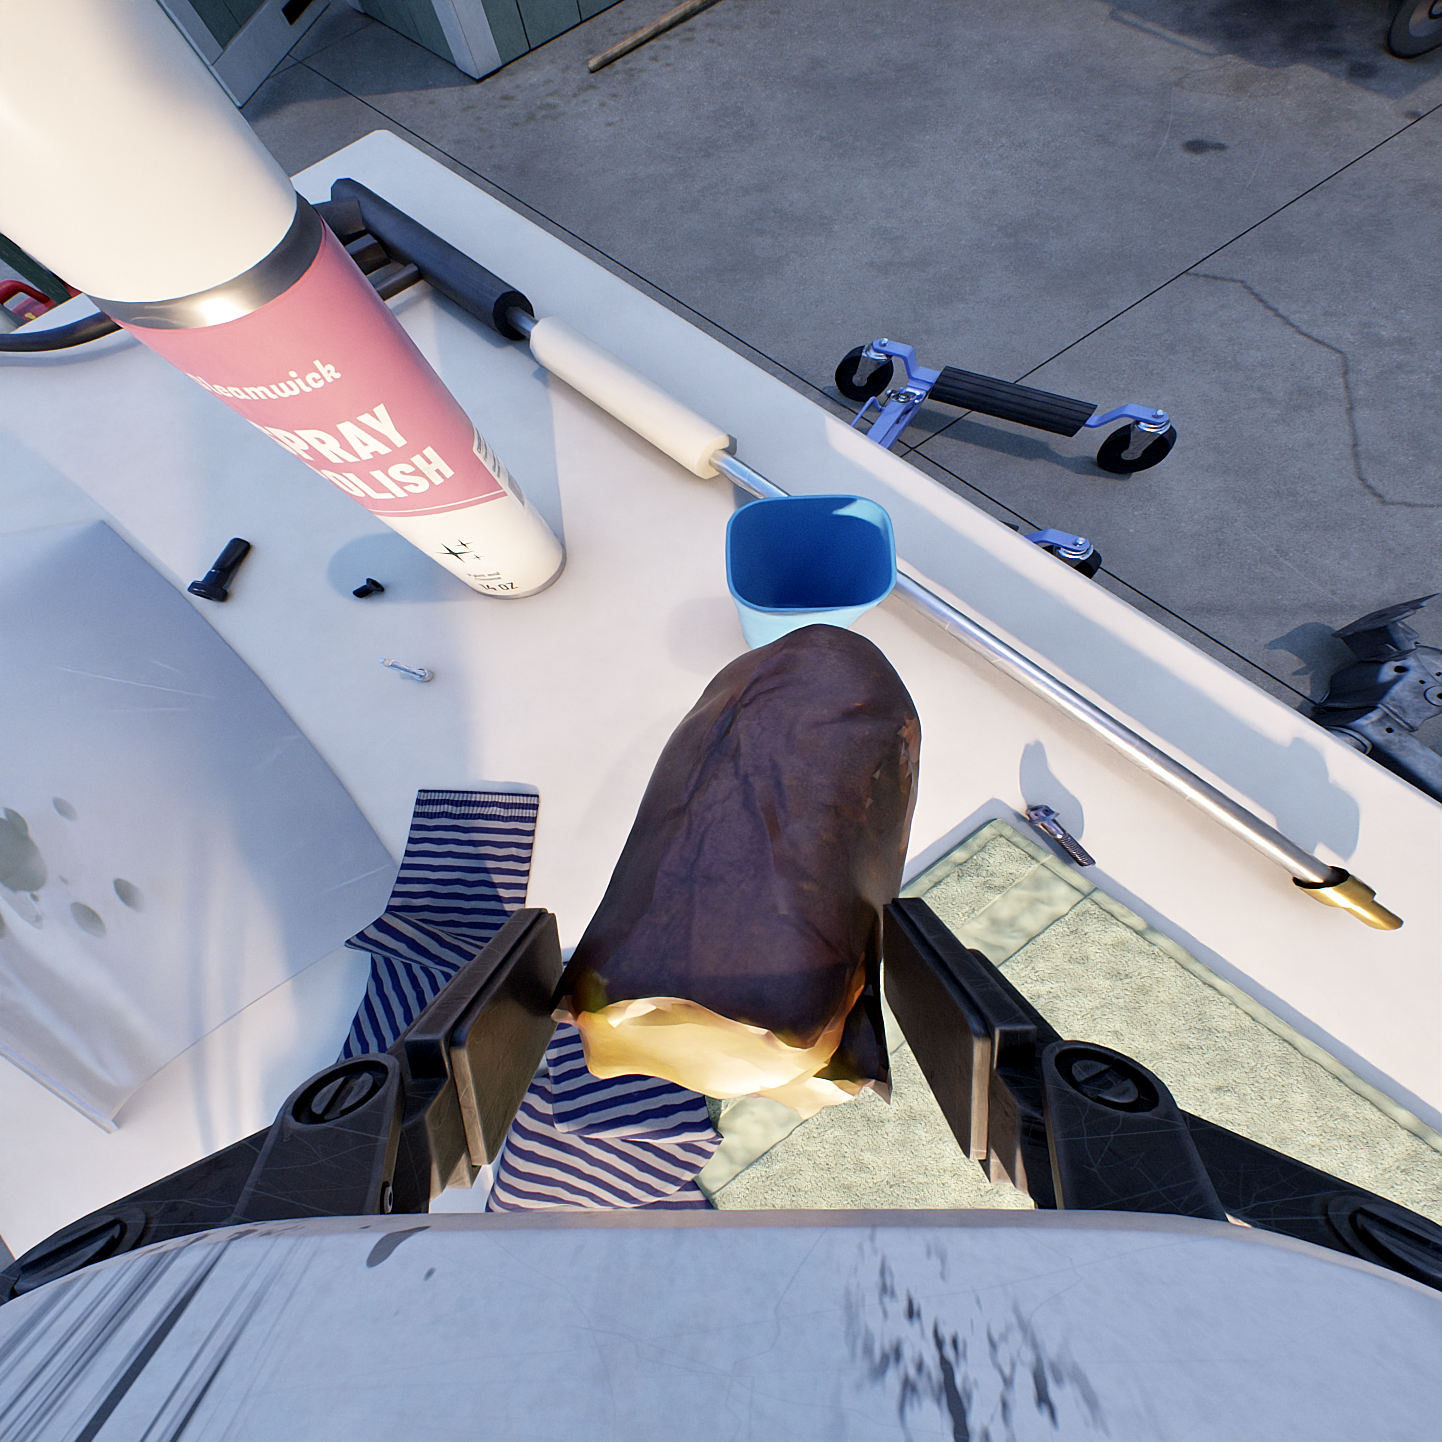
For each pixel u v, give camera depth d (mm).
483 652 298
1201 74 1308
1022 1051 64
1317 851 248
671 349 335
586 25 1499
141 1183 251
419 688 296
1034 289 1203
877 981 95
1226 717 264
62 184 97
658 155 1371
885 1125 232
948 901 250
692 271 1281
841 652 124
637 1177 230
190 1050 262
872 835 106
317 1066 257
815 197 1305
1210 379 1124
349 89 1507
